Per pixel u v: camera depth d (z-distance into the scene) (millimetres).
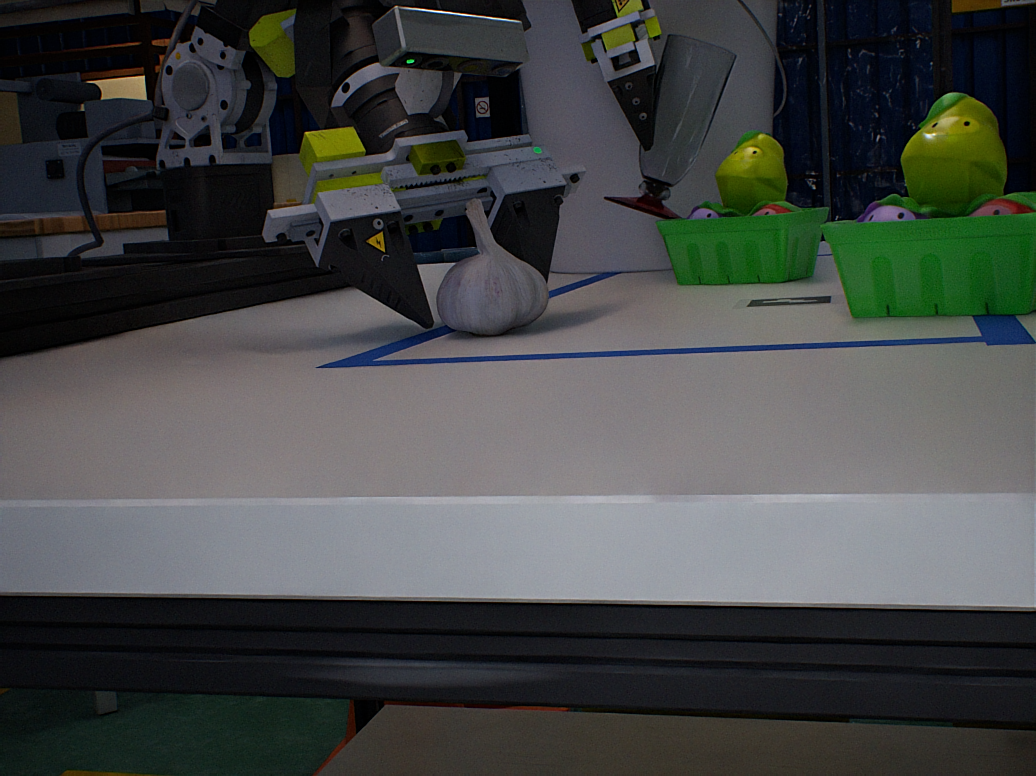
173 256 1195
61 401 604
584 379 557
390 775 1609
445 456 409
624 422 447
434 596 356
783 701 345
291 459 422
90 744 2392
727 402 474
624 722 1720
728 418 441
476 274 745
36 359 809
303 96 835
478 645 373
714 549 334
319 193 751
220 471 410
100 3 8160
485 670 366
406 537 356
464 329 756
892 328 663
